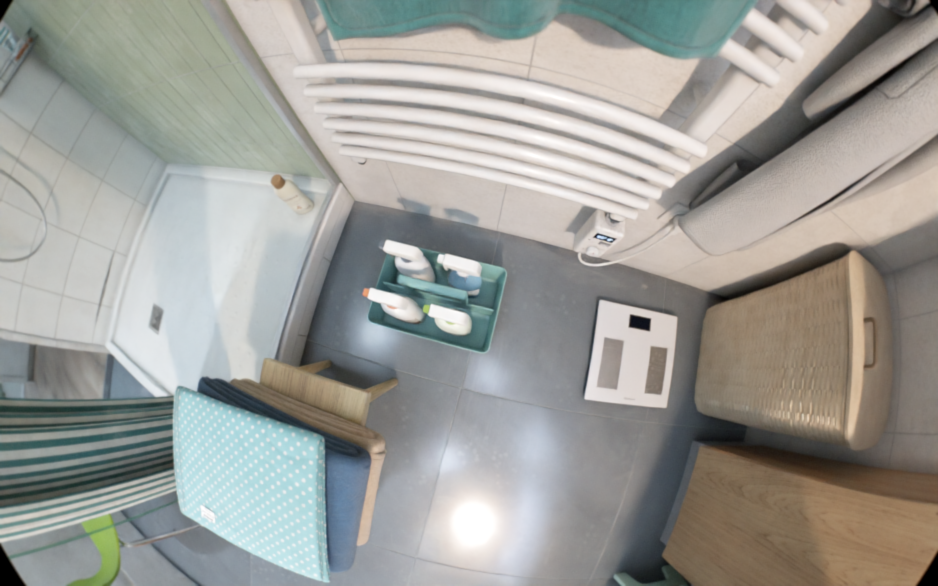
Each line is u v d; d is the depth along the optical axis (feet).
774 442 1.971
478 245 2.999
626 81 1.032
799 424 1.210
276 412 1.369
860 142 0.387
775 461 1.418
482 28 0.644
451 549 2.265
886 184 0.441
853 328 0.911
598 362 2.643
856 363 0.841
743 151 1.069
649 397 2.550
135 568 1.214
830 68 0.418
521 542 2.284
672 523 2.174
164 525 2.012
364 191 2.834
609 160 1.204
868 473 0.619
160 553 1.812
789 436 1.798
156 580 1.321
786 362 1.496
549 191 1.598
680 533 1.840
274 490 0.978
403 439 2.552
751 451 1.850
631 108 1.165
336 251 2.985
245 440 1.031
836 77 0.387
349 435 1.453
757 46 0.473
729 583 1.011
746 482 1.440
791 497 0.969
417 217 3.072
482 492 2.430
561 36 0.928
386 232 3.032
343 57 1.230
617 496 2.383
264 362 1.758
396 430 2.572
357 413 1.698
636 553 2.182
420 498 2.408
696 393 2.596
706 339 2.662
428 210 2.948
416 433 2.569
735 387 2.019
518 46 1.034
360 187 2.763
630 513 2.323
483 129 1.245
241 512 0.930
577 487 2.426
